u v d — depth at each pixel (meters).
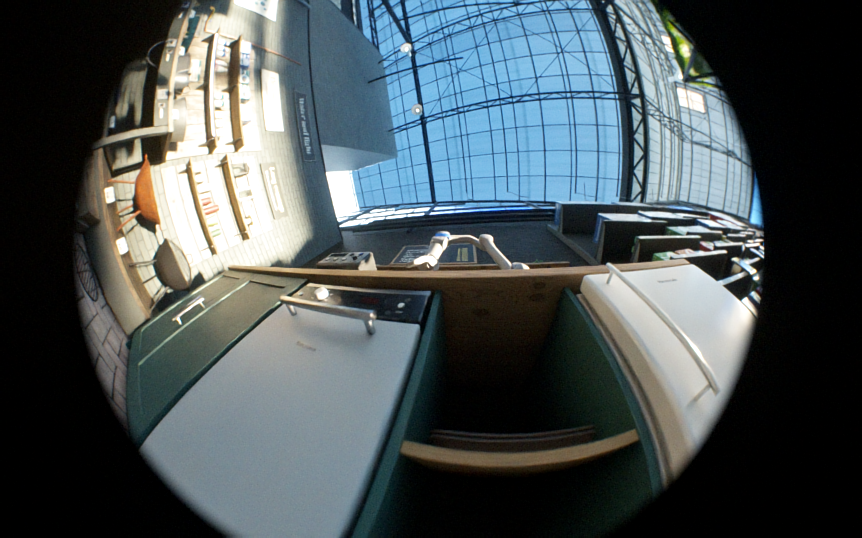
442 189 6.339
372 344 0.322
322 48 2.294
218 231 1.191
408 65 4.794
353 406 0.206
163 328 0.311
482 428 0.497
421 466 0.241
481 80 3.992
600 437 0.129
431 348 0.343
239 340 0.334
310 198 2.580
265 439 0.133
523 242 2.062
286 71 1.661
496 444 0.173
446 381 0.594
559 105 3.222
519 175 4.665
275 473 0.092
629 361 0.156
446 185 6.188
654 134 2.397
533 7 1.938
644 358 0.127
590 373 0.224
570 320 0.339
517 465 0.113
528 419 0.455
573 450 0.101
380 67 4.897
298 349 0.312
